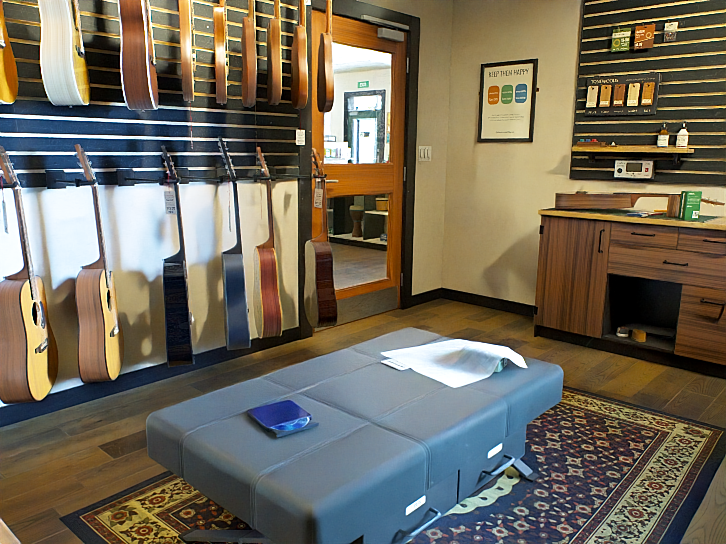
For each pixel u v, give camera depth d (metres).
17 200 2.364
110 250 2.938
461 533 1.966
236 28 3.257
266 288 3.190
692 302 3.364
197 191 3.246
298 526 1.352
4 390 2.327
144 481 2.248
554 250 3.871
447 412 1.829
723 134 3.550
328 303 3.414
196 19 3.077
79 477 2.279
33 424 2.706
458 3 4.629
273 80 2.990
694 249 3.320
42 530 1.963
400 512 1.640
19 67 2.517
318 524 1.337
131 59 2.436
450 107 4.804
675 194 3.498
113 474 2.303
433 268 4.984
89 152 2.792
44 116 2.628
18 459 2.404
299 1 3.199
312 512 1.337
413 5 4.326
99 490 2.195
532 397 2.064
